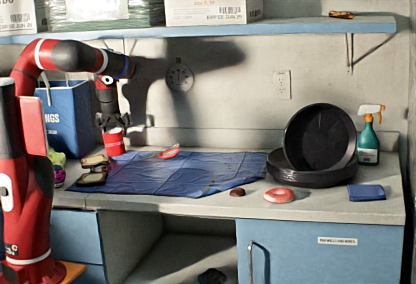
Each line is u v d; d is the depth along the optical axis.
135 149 2.391
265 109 2.270
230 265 2.199
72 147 2.284
